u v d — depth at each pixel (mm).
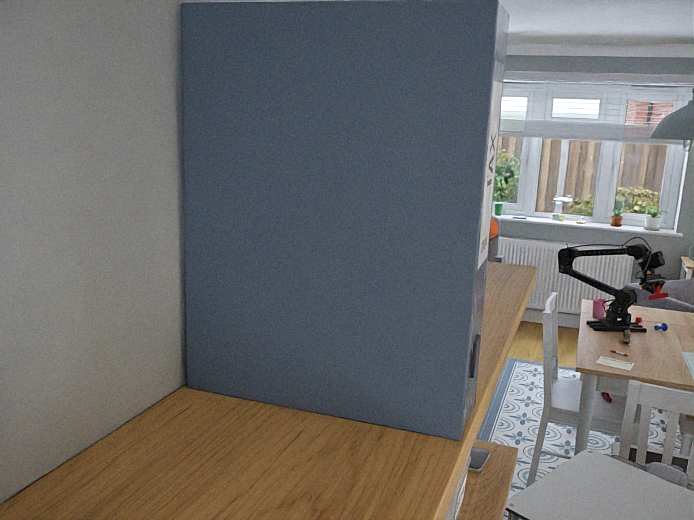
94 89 465
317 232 533
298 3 500
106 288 501
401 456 503
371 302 529
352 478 471
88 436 501
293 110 518
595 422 3188
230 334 579
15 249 416
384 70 489
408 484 466
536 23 4307
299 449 507
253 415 559
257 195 543
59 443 473
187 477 464
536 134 5623
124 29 487
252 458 492
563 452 3731
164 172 552
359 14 487
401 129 494
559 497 1723
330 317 544
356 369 546
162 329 575
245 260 559
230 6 518
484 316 855
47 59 423
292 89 515
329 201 524
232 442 514
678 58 5249
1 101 394
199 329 588
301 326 554
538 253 5791
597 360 3048
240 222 553
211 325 583
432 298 512
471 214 489
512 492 3318
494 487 1089
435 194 495
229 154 544
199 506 431
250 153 538
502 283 1024
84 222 471
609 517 1646
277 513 427
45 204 435
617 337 3382
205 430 531
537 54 5590
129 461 481
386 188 507
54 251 447
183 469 474
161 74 534
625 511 1674
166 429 530
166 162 553
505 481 1108
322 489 456
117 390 527
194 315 587
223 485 456
